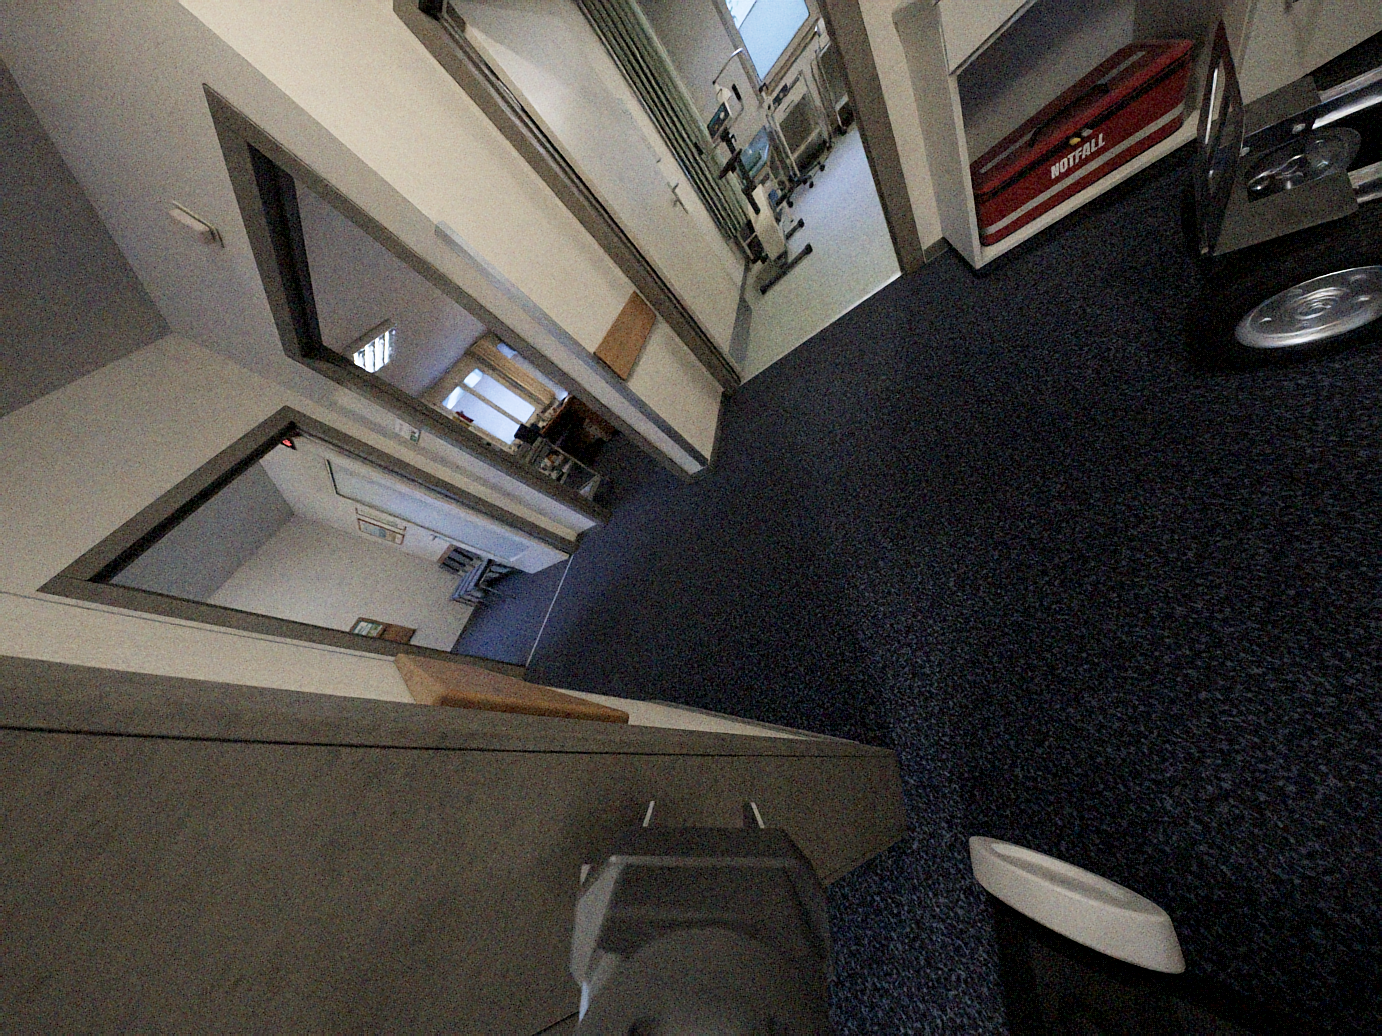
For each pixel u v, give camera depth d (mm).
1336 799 345
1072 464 685
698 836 151
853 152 2954
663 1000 72
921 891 543
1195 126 752
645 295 1695
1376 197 395
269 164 929
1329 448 459
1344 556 412
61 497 1219
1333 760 357
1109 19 829
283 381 1732
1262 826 369
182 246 1145
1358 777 342
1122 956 314
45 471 1206
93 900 86
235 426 1610
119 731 96
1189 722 441
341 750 129
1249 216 462
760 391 1897
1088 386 732
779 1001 74
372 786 132
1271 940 334
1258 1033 261
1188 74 712
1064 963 325
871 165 1201
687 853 139
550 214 1374
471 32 1119
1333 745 361
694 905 116
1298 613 418
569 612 2302
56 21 693
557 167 1333
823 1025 76
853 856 413
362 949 119
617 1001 77
